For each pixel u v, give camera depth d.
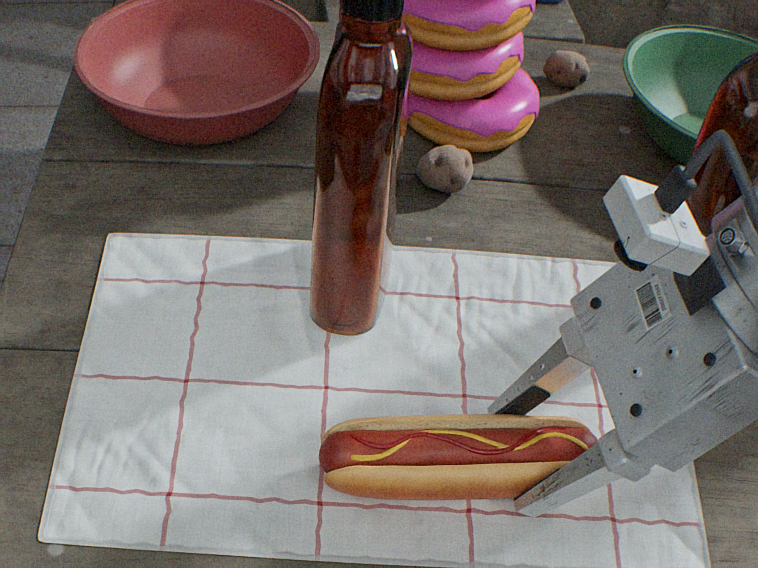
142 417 0.622
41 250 0.702
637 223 0.426
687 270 0.440
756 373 0.464
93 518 0.585
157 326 0.661
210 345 0.652
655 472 0.601
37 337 0.659
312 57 0.735
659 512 0.586
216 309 0.669
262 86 0.790
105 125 0.777
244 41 0.802
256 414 0.624
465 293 0.678
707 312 0.479
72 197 0.731
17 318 0.668
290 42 0.774
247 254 0.696
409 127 0.775
